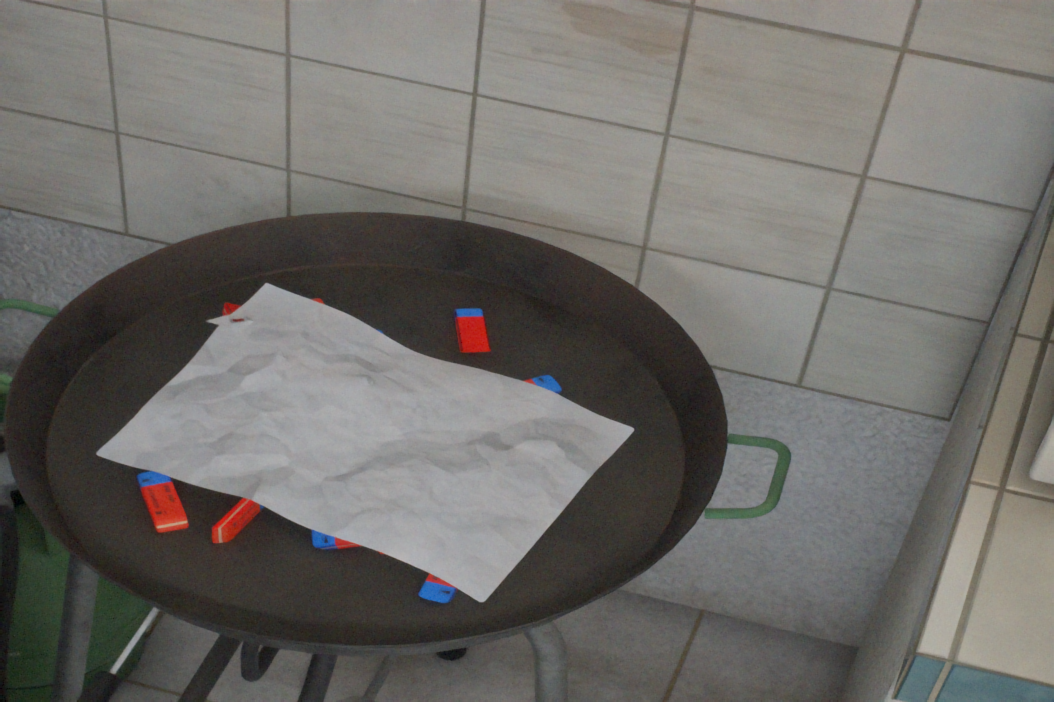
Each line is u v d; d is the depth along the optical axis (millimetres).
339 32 1785
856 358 1928
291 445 1525
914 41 1628
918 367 1915
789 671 2278
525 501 1509
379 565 1471
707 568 2272
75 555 1404
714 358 1982
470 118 1824
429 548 1462
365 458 1530
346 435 1542
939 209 1757
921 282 1830
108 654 2098
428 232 1683
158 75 1886
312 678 1482
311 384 1562
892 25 1621
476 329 1638
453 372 1604
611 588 1427
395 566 1471
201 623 1384
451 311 1663
